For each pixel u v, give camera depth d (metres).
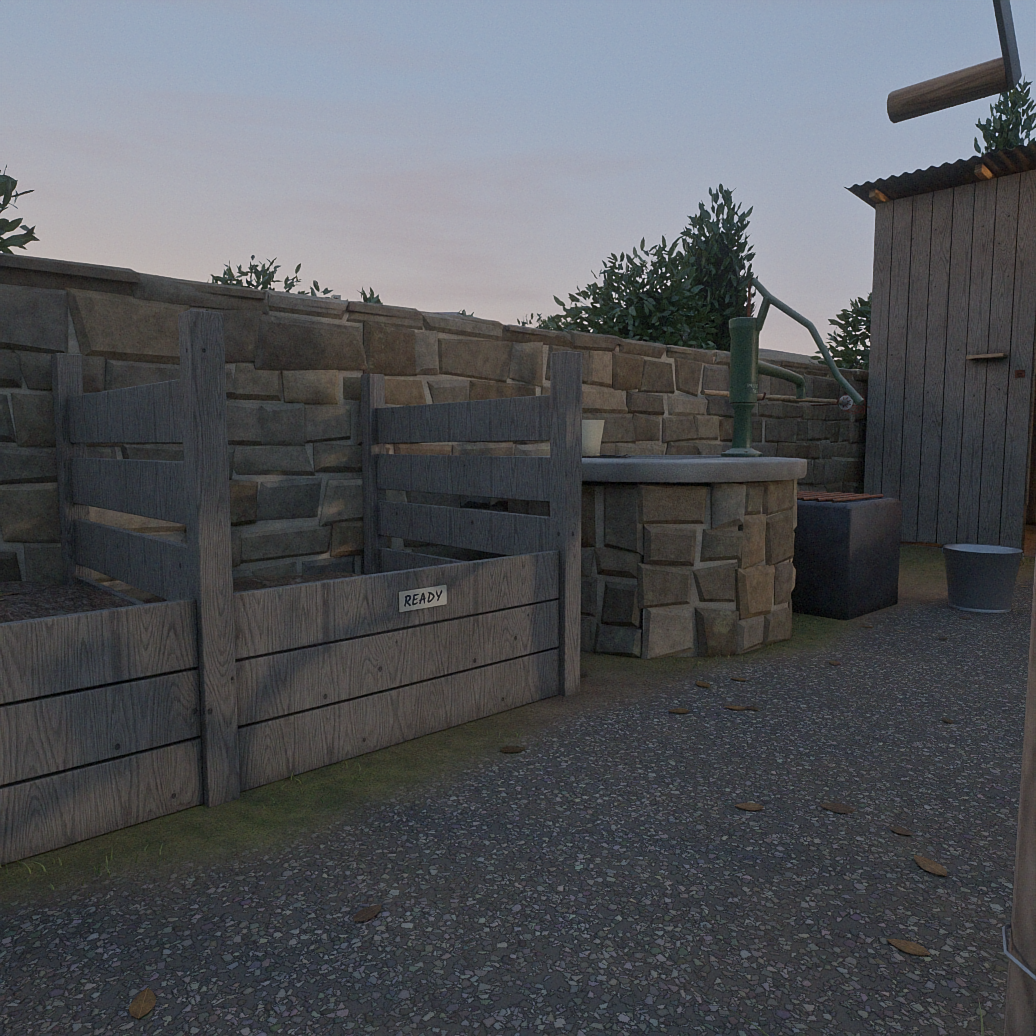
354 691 1.673
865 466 5.291
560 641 2.088
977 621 2.959
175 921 1.112
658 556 2.412
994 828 1.379
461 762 1.663
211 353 1.401
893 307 5.093
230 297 2.419
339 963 1.023
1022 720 1.911
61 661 1.292
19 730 1.258
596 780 1.574
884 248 5.111
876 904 1.153
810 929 1.094
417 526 2.566
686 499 2.410
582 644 2.534
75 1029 0.908
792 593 3.118
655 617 2.436
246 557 2.519
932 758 1.683
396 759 1.678
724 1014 0.932
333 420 2.693
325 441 2.690
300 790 1.530
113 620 1.341
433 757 1.689
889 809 1.450
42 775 1.297
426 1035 0.899
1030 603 3.287
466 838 1.345
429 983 0.985
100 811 1.348
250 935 1.081
